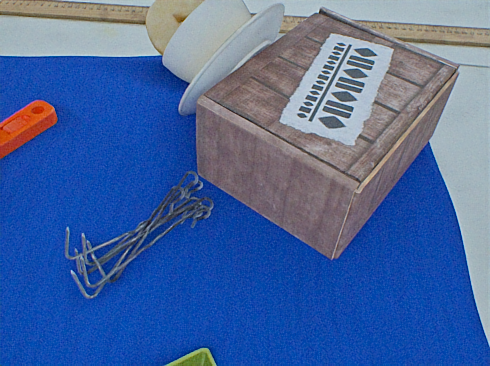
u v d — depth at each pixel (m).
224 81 0.424
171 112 0.532
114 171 0.471
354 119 0.393
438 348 0.358
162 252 0.410
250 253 0.411
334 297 0.384
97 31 0.640
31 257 0.404
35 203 0.443
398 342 0.360
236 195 0.444
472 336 0.365
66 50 0.610
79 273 0.395
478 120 0.533
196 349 0.354
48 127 0.510
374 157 0.364
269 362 0.349
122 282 0.390
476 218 0.441
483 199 0.457
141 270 0.398
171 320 0.369
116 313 0.372
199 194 0.453
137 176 0.467
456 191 0.463
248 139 0.389
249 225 0.430
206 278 0.394
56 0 0.681
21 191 0.452
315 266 0.403
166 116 0.527
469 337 0.364
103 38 0.629
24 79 0.567
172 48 0.450
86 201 0.445
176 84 0.566
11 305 0.375
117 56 0.603
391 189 0.462
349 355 0.353
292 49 0.460
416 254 0.413
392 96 0.414
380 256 0.411
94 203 0.444
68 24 0.651
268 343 0.358
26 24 0.649
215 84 0.421
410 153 0.448
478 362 0.351
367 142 0.375
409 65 0.446
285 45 0.464
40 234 0.420
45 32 0.636
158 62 0.595
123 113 0.529
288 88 0.419
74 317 0.369
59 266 0.399
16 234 0.419
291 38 0.472
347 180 0.350
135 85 0.563
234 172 0.425
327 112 0.398
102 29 0.644
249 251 0.412
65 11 0.662
